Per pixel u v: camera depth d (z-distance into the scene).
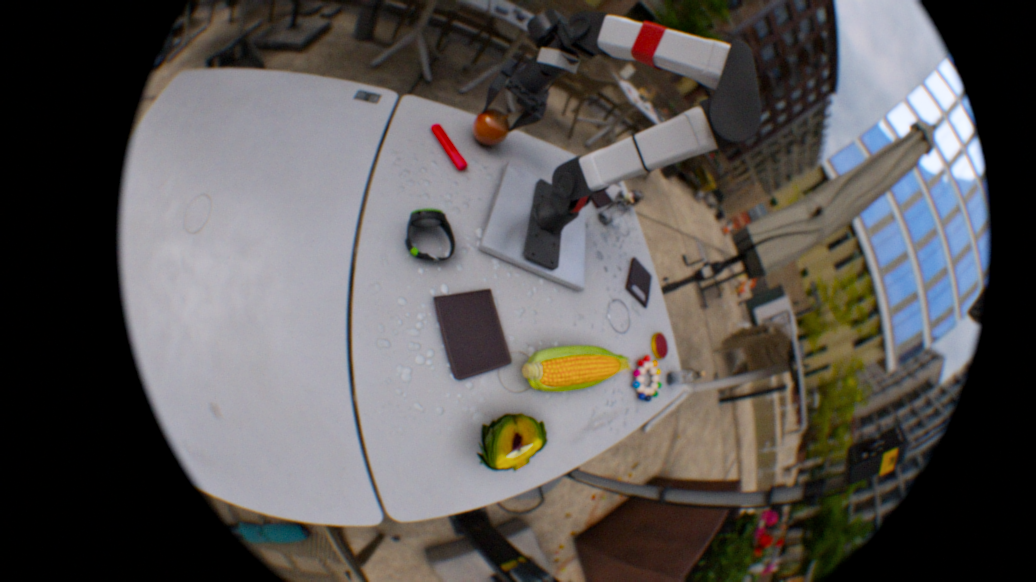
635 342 0.526
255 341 0.124
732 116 0.207
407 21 1.684
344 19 1.149
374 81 1.191
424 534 0.394
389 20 1.523
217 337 0.079
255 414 0.082
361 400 0.190
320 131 0.271
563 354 0.344
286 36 0.648
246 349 0.110
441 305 0.303
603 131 2.531
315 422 0.137
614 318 0.518
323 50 0.950
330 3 1.060
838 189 0.657
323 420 0.145
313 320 0.192
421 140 0.405
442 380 0.266
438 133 0.421
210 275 0.093
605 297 0.529
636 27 0.244
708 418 1.862
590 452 0.328
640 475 1.106
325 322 0.202
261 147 0.185
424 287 0.309
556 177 0.390
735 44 0.169
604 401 0.399
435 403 0.245
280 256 0.185
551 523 0.683
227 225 0.128
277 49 0.649
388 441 0.183
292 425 0.113
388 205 0.320
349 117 0.317
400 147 0.370
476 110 1.704
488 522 0.512
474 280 0.362
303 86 0.257
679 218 3.559
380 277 0.274
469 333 0.310
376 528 0.304
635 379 0.473
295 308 0.180
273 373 0.127
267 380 0.116
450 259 0.352
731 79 0.191
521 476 0.248
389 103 0.386
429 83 1.513
